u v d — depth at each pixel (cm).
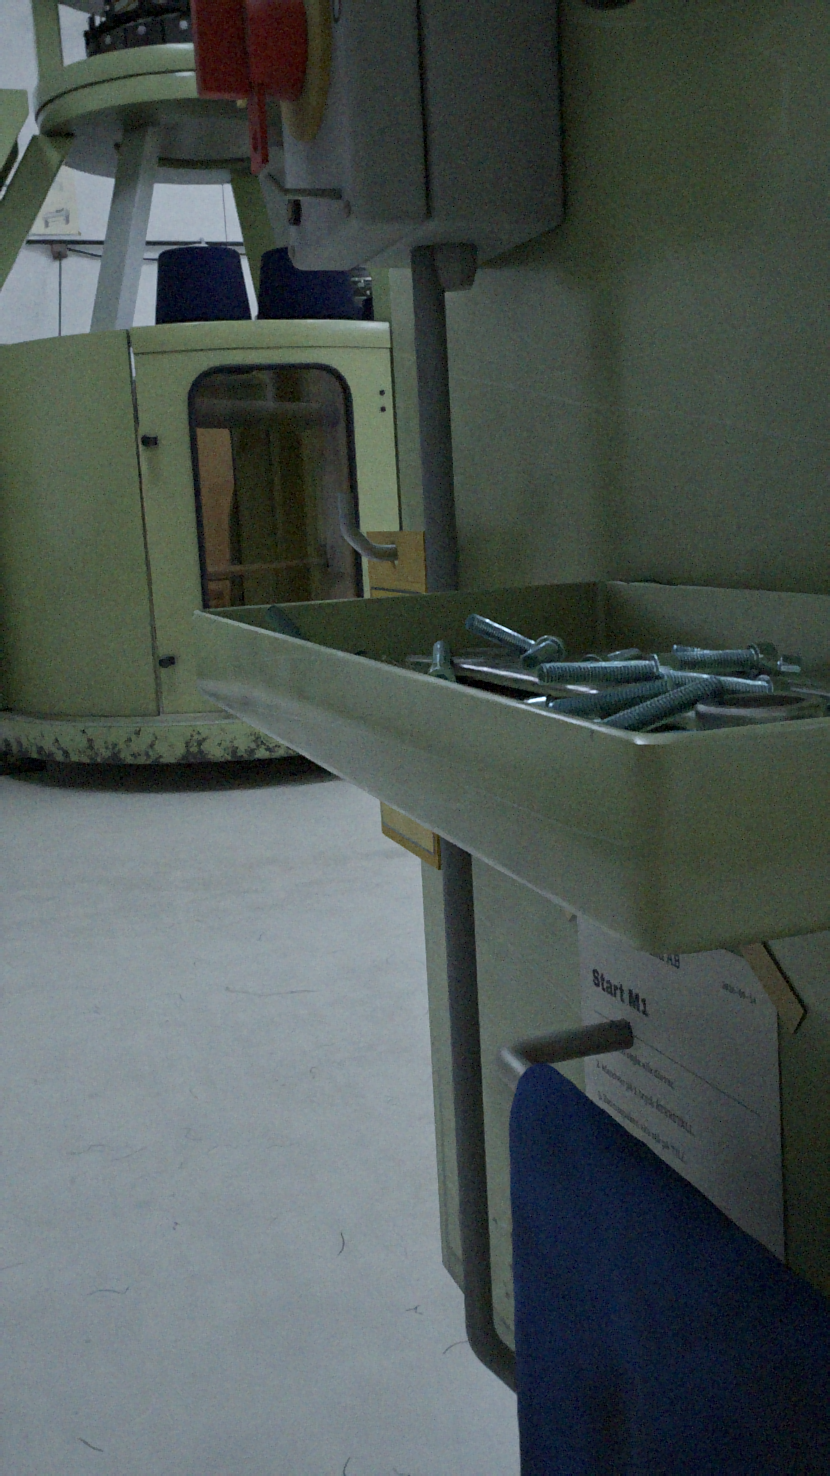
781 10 39.9
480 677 44.2
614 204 50.2
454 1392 93.5
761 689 36.0
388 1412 91.8
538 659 39.2
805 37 39.0
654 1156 43.3
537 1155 48.4
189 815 281.9
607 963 57.1
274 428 367.8
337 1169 126.2
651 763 18.0
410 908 207.8
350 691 30.2
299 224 58.3
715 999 49.0
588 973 58.9
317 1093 143.1
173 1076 149.4
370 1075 146.9
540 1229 48.8
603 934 57.1
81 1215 120.3
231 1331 101.9
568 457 55.9
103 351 292.2
